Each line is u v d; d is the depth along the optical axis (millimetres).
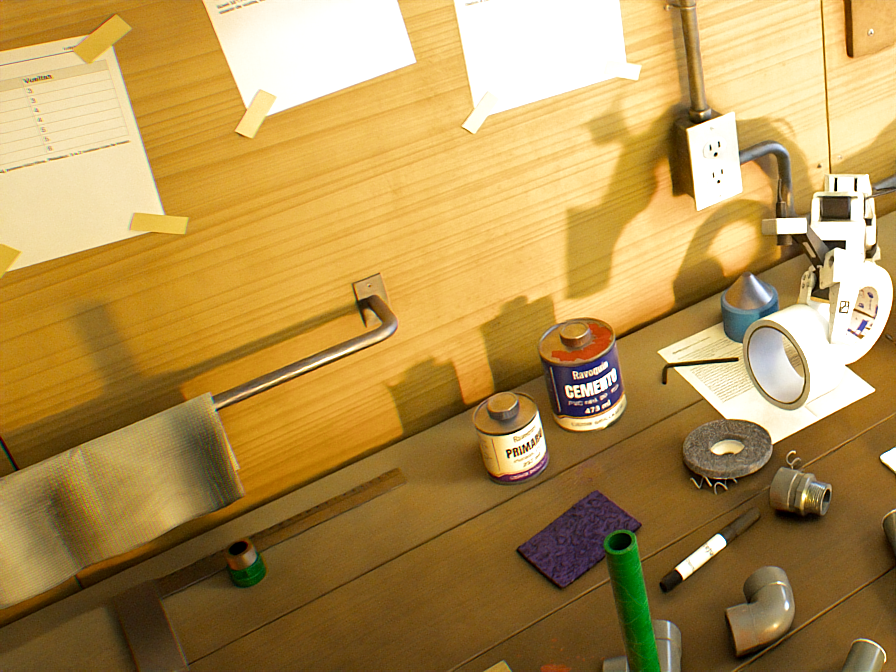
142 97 1109
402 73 1254
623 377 1503
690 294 1633
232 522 1324
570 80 1382
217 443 1196
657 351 1543
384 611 1208
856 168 1735
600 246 1505
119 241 1147
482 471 1372
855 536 1260
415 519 1313
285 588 1240
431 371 1425
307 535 1301
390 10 1219
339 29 1195
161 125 1129
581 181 1448
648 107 1465
